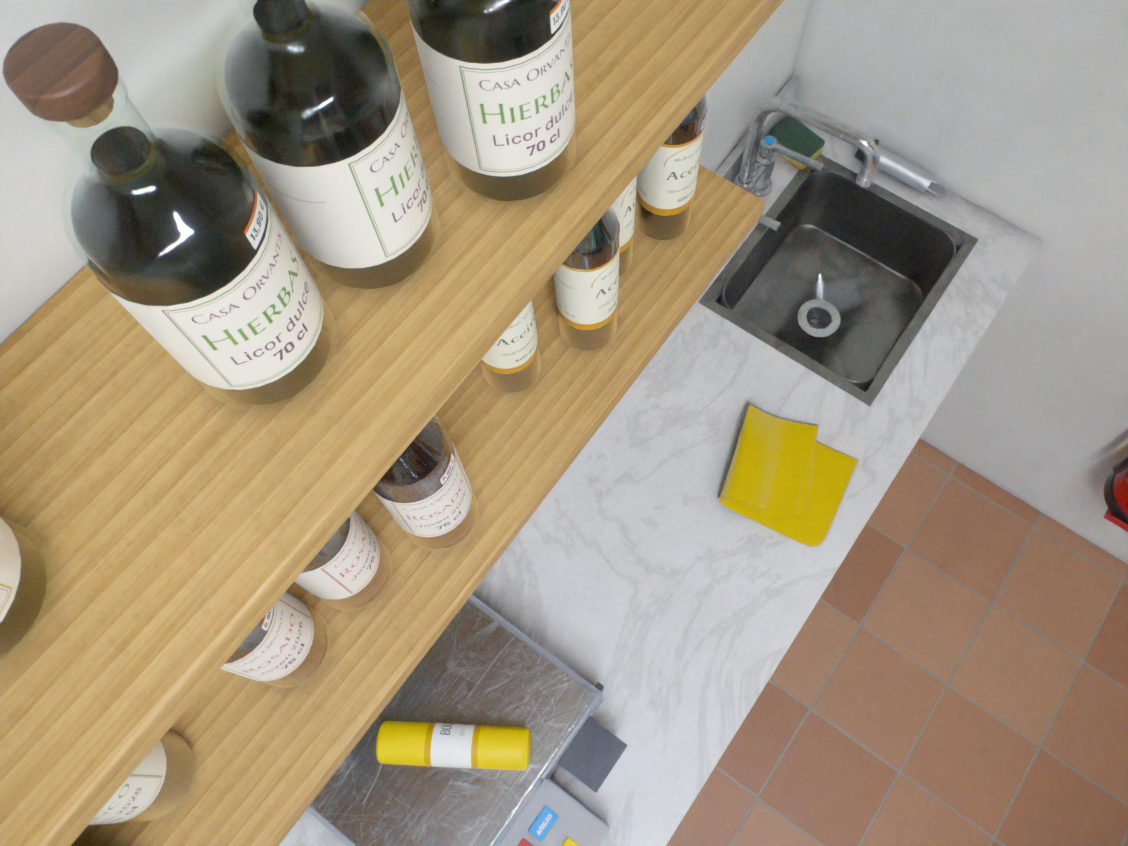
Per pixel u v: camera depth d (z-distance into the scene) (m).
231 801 0.779
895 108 1.644
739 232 0.996
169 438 0.520
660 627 1.406
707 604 1.418
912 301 1.823
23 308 0.549
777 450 1.493
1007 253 1.657
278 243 0.440
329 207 0.468
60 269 0.557
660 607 1.418
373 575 0.792
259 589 0.486
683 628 1.405
